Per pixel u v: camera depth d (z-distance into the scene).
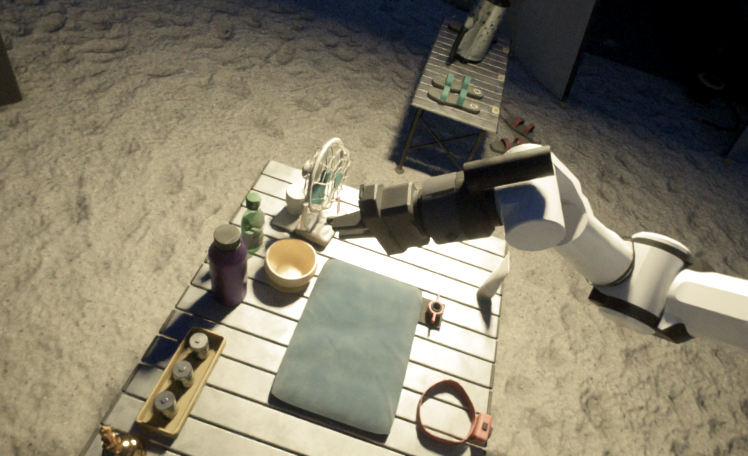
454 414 0.980
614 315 0.660
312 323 1.012
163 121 2.341
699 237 2.627
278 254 1.115
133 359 1.620
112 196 2.010
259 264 1.107
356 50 3.088
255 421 0.895
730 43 4.181
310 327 1.004
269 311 1.042
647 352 2.075
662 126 3.281
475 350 1.082
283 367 0.948
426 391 0.992
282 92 2.668
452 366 1.046
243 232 1.055
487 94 2.247
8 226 1.829
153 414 0.863
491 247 1.286
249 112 2.509
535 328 2.033
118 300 1.737
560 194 0.612
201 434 0.863
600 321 2.127
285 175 1.295
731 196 2.932
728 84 3.899
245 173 2.240
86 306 1.700
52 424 1.455
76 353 1.595
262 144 2.382
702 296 0.609
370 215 0.594
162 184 2.102
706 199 2.860
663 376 2.015
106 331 1.660
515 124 2.864
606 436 1.796
